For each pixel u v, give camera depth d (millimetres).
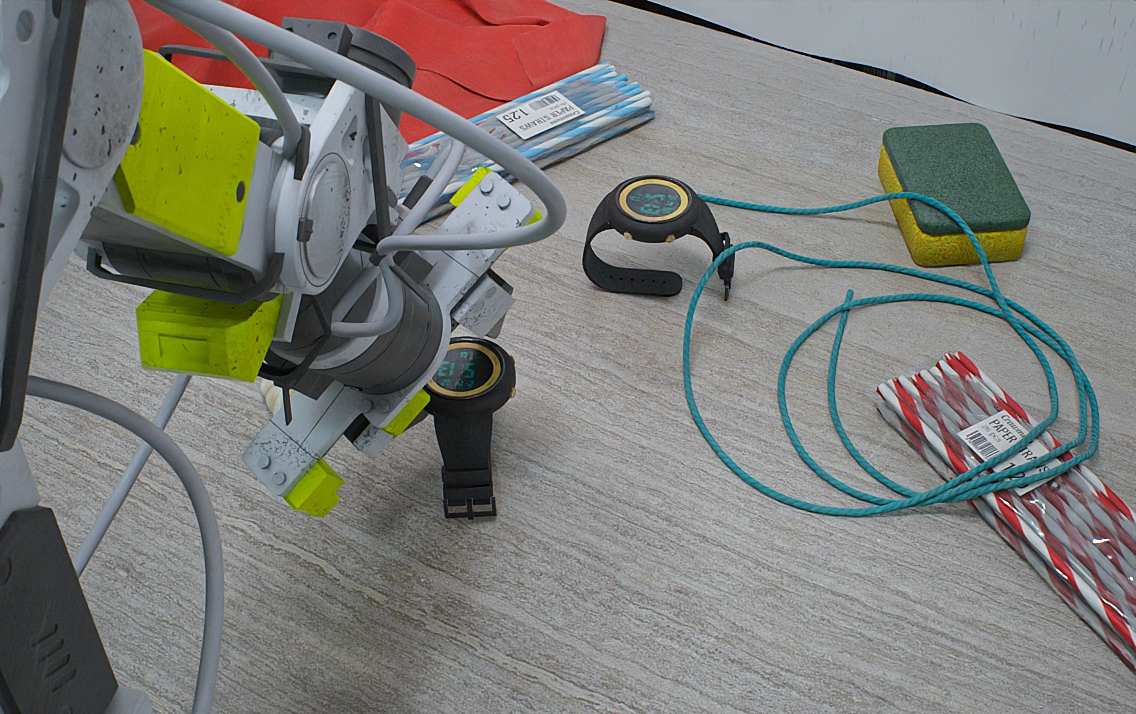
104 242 442
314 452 602
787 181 870
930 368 753
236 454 721
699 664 625
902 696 610
